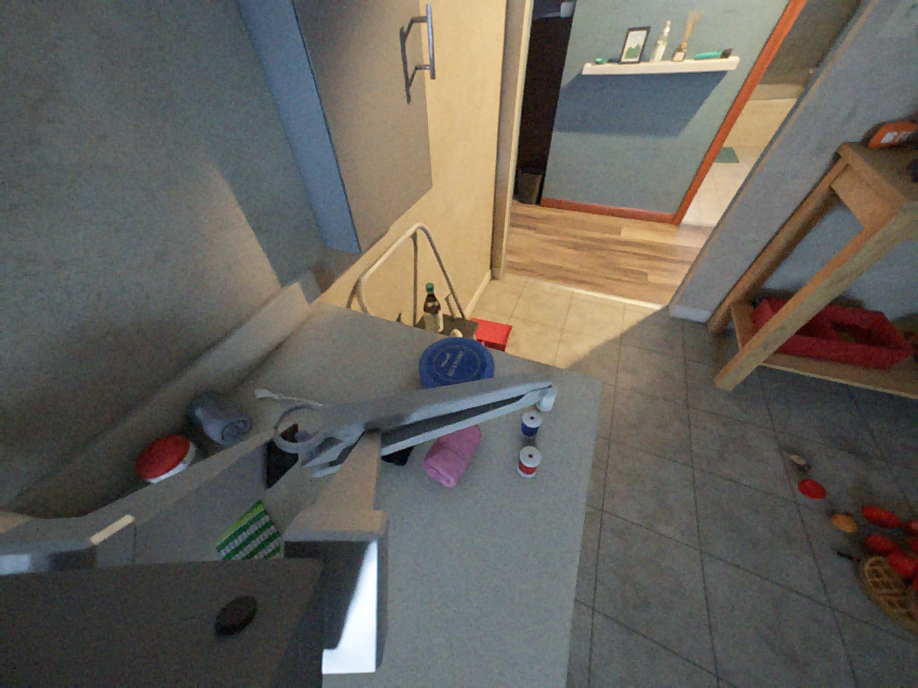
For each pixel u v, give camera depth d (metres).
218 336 0.564
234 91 0.491
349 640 0.083
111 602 0.066
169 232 0.460
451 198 1.319
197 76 0.447
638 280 2.181
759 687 0.947
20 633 0.061
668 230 2.592
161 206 0.444
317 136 0.556
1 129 0.328
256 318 0.603
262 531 0.432
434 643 0.355
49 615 0.064
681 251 2.386
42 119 0.346
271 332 0.644
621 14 2.027
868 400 1.519
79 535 0.084
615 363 1.717
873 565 1.082
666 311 1.966
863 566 1.085
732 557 1.135
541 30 2.316
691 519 1.212
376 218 0.724
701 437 1.422
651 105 2.235
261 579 0.069
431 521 0.436
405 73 0.683
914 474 1.307
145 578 0.071
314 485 0.475
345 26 0.520
